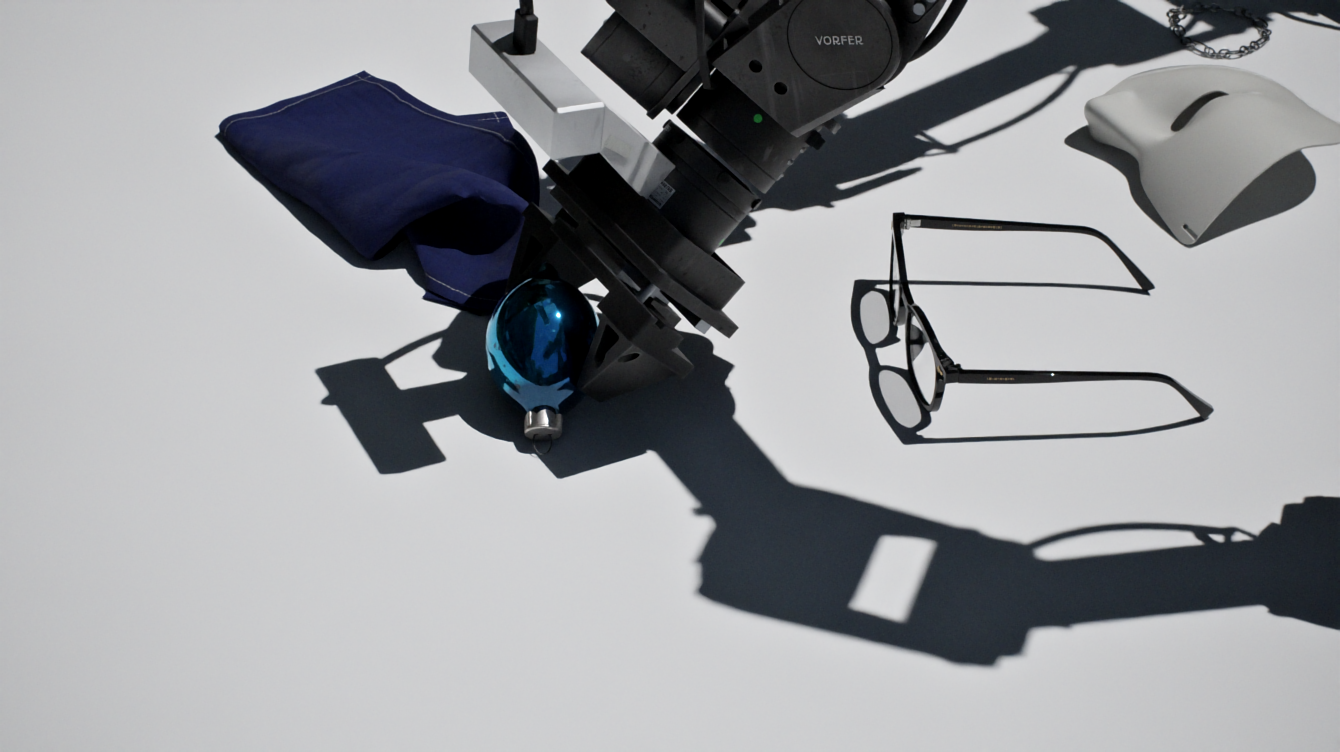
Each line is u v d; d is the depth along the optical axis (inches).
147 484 41.37
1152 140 52.11
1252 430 44.86
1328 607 40.73
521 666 38.19
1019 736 37.62
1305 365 46.77
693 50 41.49
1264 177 52.80
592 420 43.75
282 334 45.35
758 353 45.88
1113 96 53.15
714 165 42.19
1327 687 39.05
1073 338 47.02
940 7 39.22
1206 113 51.48
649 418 43.91
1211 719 38.23
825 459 43.24
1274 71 57.05
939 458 43.49
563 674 38.11
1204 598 40.71
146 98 52.42
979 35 57.59
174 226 48.22
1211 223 51.01
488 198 46.85
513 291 43.26
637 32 41.81
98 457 41.90
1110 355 46.61
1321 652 39.76
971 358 46.21
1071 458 43.75
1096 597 40.54
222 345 44.93
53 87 52.55
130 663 37.66
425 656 38.24
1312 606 40.72
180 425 42.81
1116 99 53.08
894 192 51.21
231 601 39.02
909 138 53.19
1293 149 50.17
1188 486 43.29
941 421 44.44
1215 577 41.20
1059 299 48.15
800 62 40.21
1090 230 47.92
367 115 52.34
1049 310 47.79
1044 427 44.50
